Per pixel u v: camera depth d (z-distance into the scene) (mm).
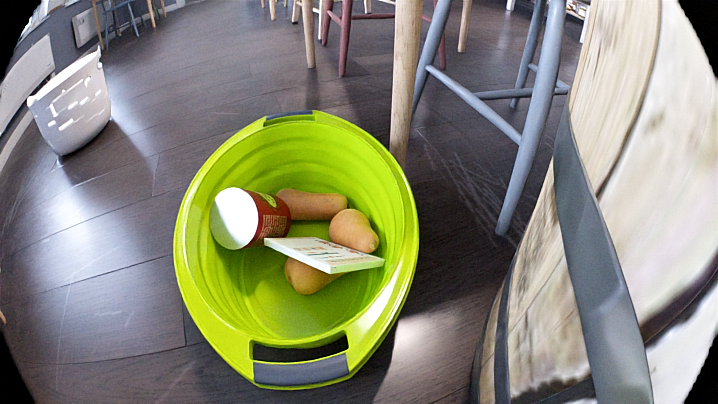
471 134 775
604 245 111
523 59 746
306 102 892
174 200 609
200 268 352
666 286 67
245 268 489
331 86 970
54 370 294
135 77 1255
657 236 76
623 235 99
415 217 374
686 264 57
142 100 1015
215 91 992
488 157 707
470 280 479
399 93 490
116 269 478
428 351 400
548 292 174
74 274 456
